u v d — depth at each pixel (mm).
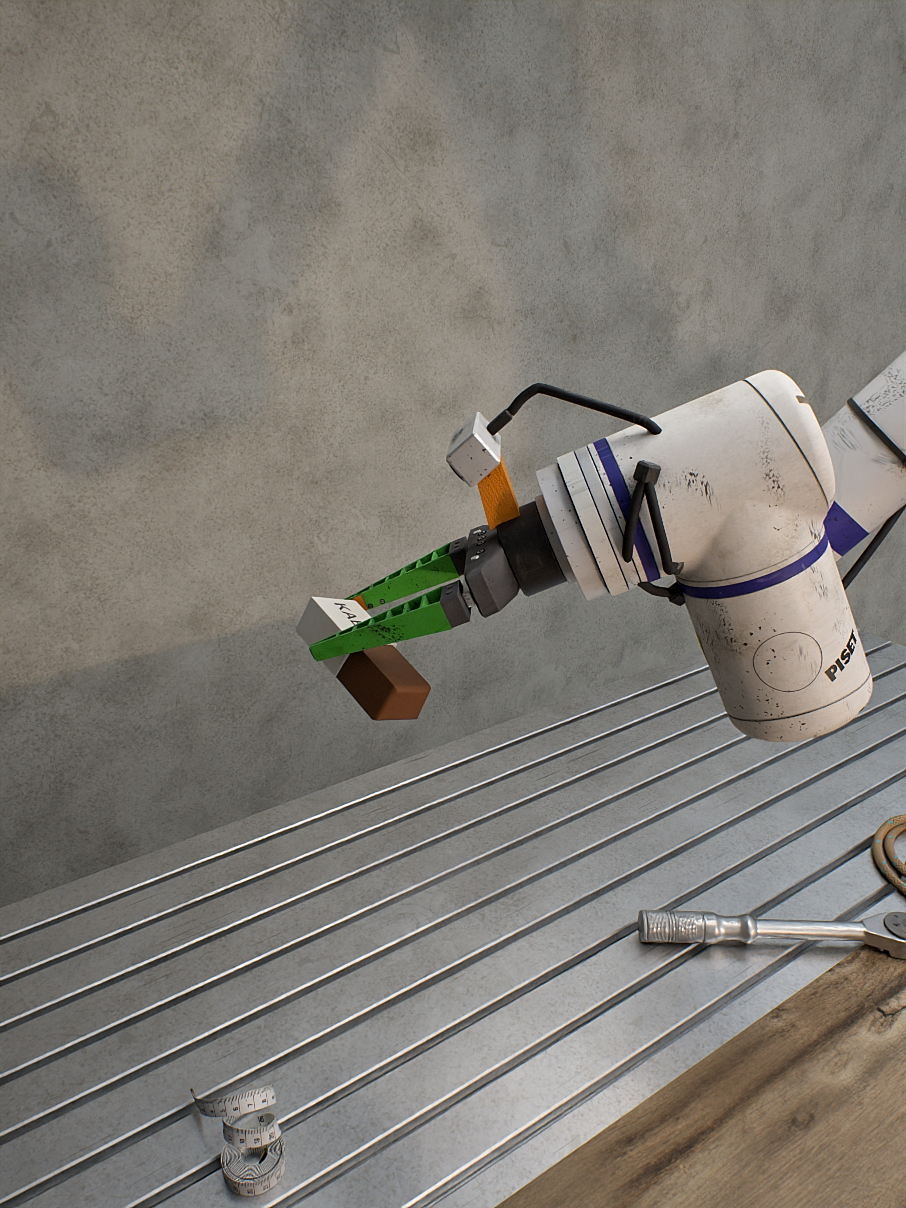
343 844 949
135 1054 706
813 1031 721
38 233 1331
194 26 1360
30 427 1407
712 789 1032
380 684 601
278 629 1767
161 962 803
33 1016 747
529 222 1794
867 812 984
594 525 569
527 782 1040
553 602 2164
